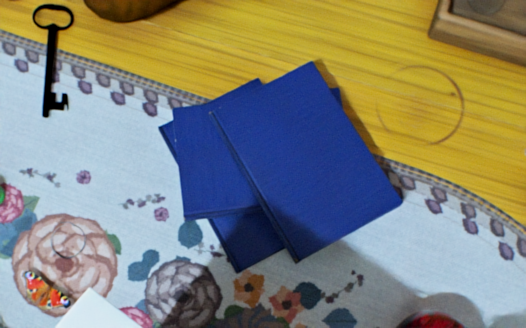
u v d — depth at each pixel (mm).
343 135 588
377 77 637
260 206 588
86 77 646
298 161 584
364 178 578
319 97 598
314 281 590
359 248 596
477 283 585
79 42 657
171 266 598
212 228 597
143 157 624
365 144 621
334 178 579
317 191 576
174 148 615
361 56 643
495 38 608
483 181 609
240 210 586
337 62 643
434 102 629
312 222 570
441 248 593
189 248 601
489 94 629
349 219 569
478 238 594
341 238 576
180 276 595
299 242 566
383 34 648
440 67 638
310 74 604
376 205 572
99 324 313
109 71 647
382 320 580
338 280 589
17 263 603
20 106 641
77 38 659
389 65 640
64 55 655
